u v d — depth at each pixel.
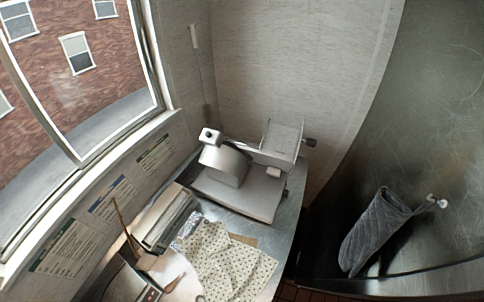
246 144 0.834
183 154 0.828
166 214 0.555
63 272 0.204
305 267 0.682
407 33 0.213
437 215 0.116
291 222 0.616
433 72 0.149
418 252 0.125
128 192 0.511
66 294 0.185
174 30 0.468
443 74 0.120
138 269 0.376
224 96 0.957
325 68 0.565
